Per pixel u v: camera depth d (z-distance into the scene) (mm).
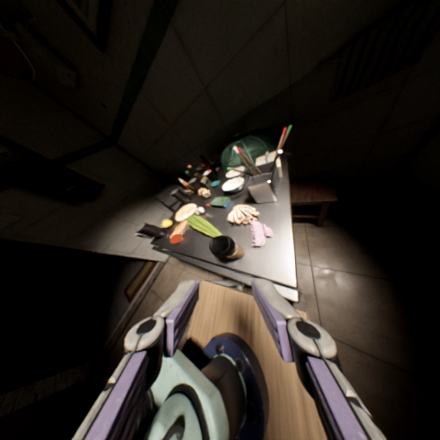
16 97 753
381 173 804
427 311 440
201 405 168
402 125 567
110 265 2381
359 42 377
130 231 1201
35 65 709
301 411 205
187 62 547
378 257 596
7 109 725
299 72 496
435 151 562
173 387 195
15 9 526
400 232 618
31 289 3285
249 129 749
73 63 656
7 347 1937
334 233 767
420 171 636
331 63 458
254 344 288
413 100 492
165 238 577
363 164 778
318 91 532
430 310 438
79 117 977
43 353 1483
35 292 3210
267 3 384
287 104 597
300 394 216
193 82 606
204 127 806
